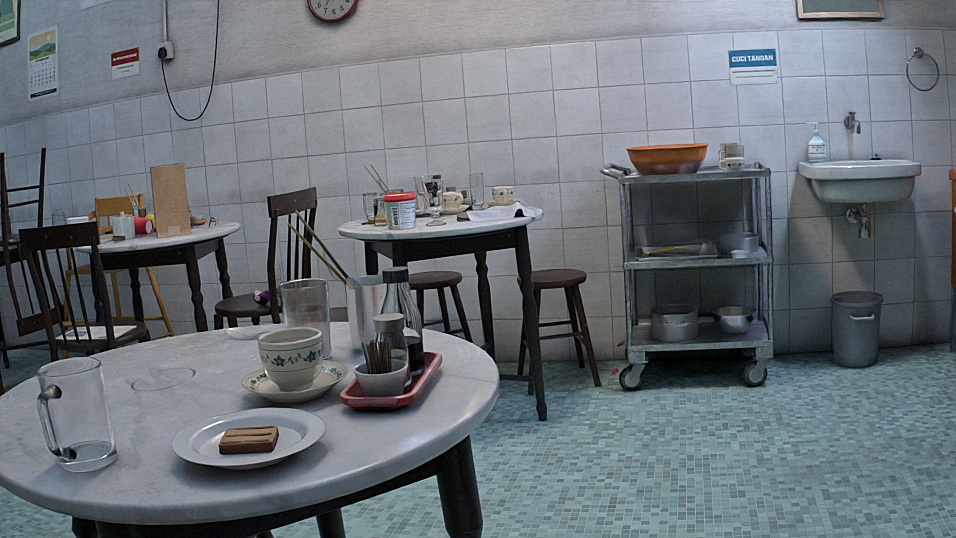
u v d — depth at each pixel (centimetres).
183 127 394.6
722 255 320.2
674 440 263.1
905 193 289.6
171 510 67.9
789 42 324.5
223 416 87.1
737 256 305.8
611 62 343.2
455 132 363.1
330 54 371.7
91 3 399.4
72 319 260.3
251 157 387.8
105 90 404.2
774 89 329.1
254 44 379.8
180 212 310.3
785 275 339.1
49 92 414.4
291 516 87.3
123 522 67.9
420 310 339.5
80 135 411.6
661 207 347.4
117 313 361.4
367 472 76.3
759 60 328.4
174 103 394.1
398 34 363.0
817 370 315.8
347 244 382.6
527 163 357.8
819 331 338.8
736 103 333.7
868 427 249.5
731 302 346.2
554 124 352.7
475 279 370.8
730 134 336.2
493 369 106.4
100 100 405.9
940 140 314.3
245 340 130.9
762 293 337.3
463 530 100.8
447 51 359.1
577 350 351.3
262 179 388.1
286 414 87.2
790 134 330.2
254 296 312.8
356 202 378.5
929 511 184.2
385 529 215.8
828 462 228.5
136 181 406.1
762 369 304.2
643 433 272.3
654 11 336.4
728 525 200.1
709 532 197.9
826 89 323.8
